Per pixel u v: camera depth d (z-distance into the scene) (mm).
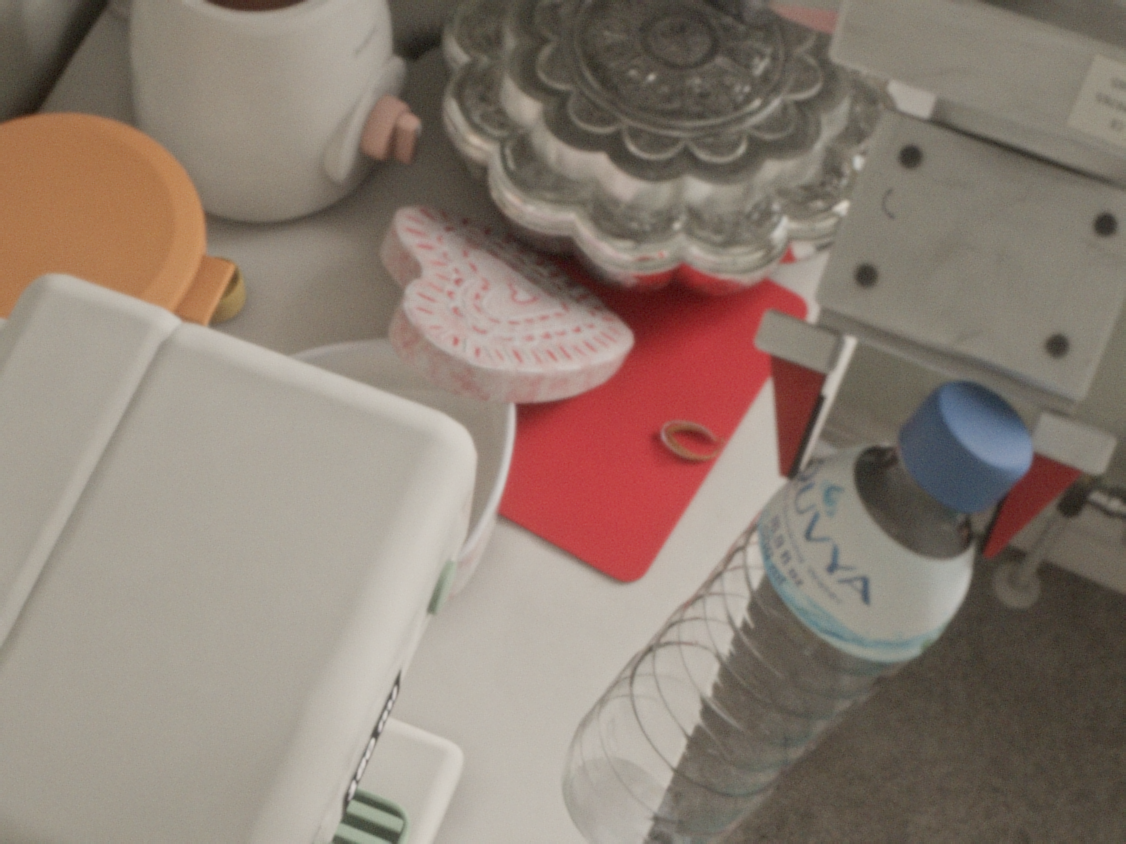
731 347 1071
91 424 712
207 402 714
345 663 683
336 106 1026
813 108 1026
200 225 915
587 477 1047
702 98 1021
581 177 1030
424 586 707
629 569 1030
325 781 676
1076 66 451
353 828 954
